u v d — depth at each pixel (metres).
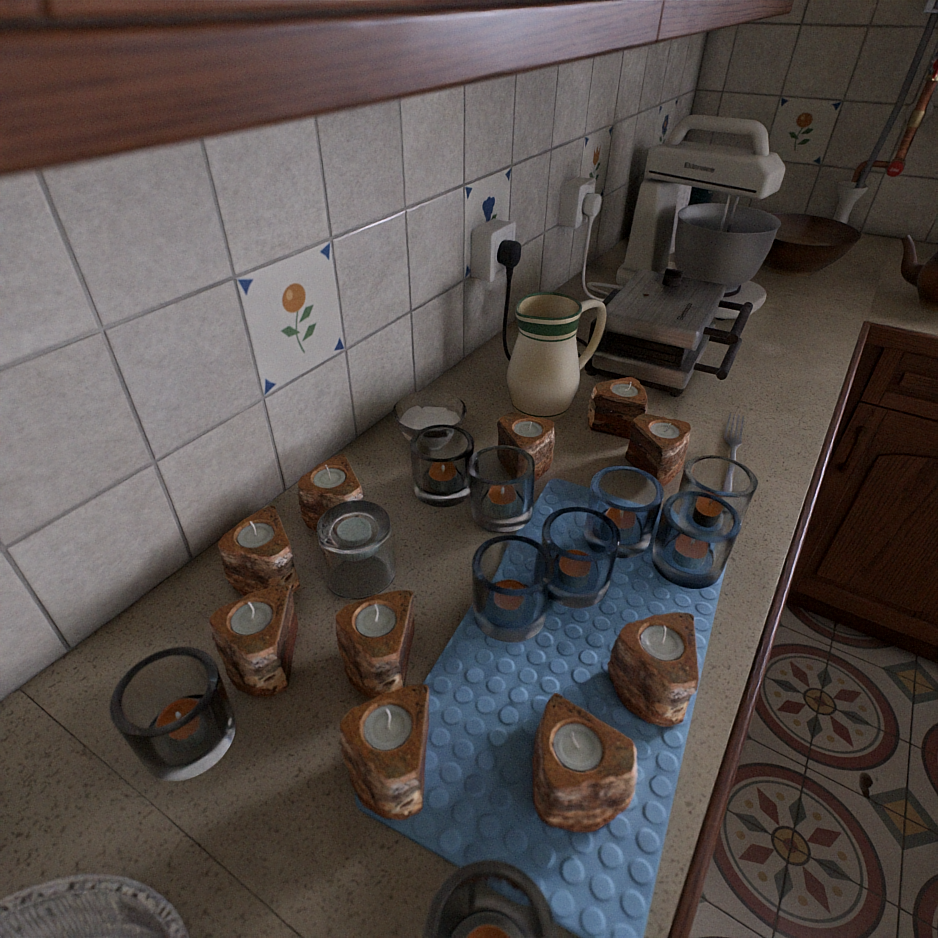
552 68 1.063
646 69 1.409
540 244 1.254
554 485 0.859
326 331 0.807
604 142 1.350
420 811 0.521
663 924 0.469
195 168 0.583
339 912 0.472
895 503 1.472
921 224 1.643
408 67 0.308
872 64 1.535
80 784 0.545
